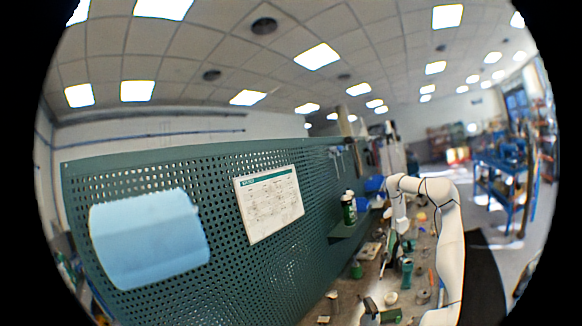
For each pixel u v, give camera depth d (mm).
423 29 1629
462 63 2521
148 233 167
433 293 421
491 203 1571
